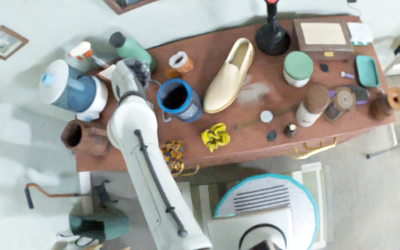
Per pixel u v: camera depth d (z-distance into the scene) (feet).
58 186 5.122
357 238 4.049
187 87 2.290
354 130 2.150
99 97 2.918
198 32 2.904
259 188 4.194
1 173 3.513
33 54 2.619
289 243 2.321
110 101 3.102
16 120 4.140
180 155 2.670
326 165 4.634
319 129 2.281
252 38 2.667
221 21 2.700
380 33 2.710
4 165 3.634
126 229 5.548
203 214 5.254
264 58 2.585
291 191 4.007
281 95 2.464
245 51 2.614
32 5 1.747
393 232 3.690
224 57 2.729
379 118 1.971
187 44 2.905
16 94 3.638
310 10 2.431
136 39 2.880
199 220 5.255
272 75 2.528
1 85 3.131
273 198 4.084
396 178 3.955
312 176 4.688
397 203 3.819
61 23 2.206
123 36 2.289
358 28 2.074
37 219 4.180
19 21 1.892
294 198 3.966
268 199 4.108
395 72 4.189
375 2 1.993
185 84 2.302
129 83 1.744
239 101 2.591
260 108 2.511
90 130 2.444
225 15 2.581
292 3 2.327
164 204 1.053
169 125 2.784
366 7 2.152
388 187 4.003
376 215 3.989
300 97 2.397
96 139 2.661
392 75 4.324
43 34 2.288
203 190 5.353
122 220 5.486
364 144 4.410
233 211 4.256
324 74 2.346
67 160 5.639
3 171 3.577
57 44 2.579
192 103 2.361
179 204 1.078
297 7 2.396
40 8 1.842
